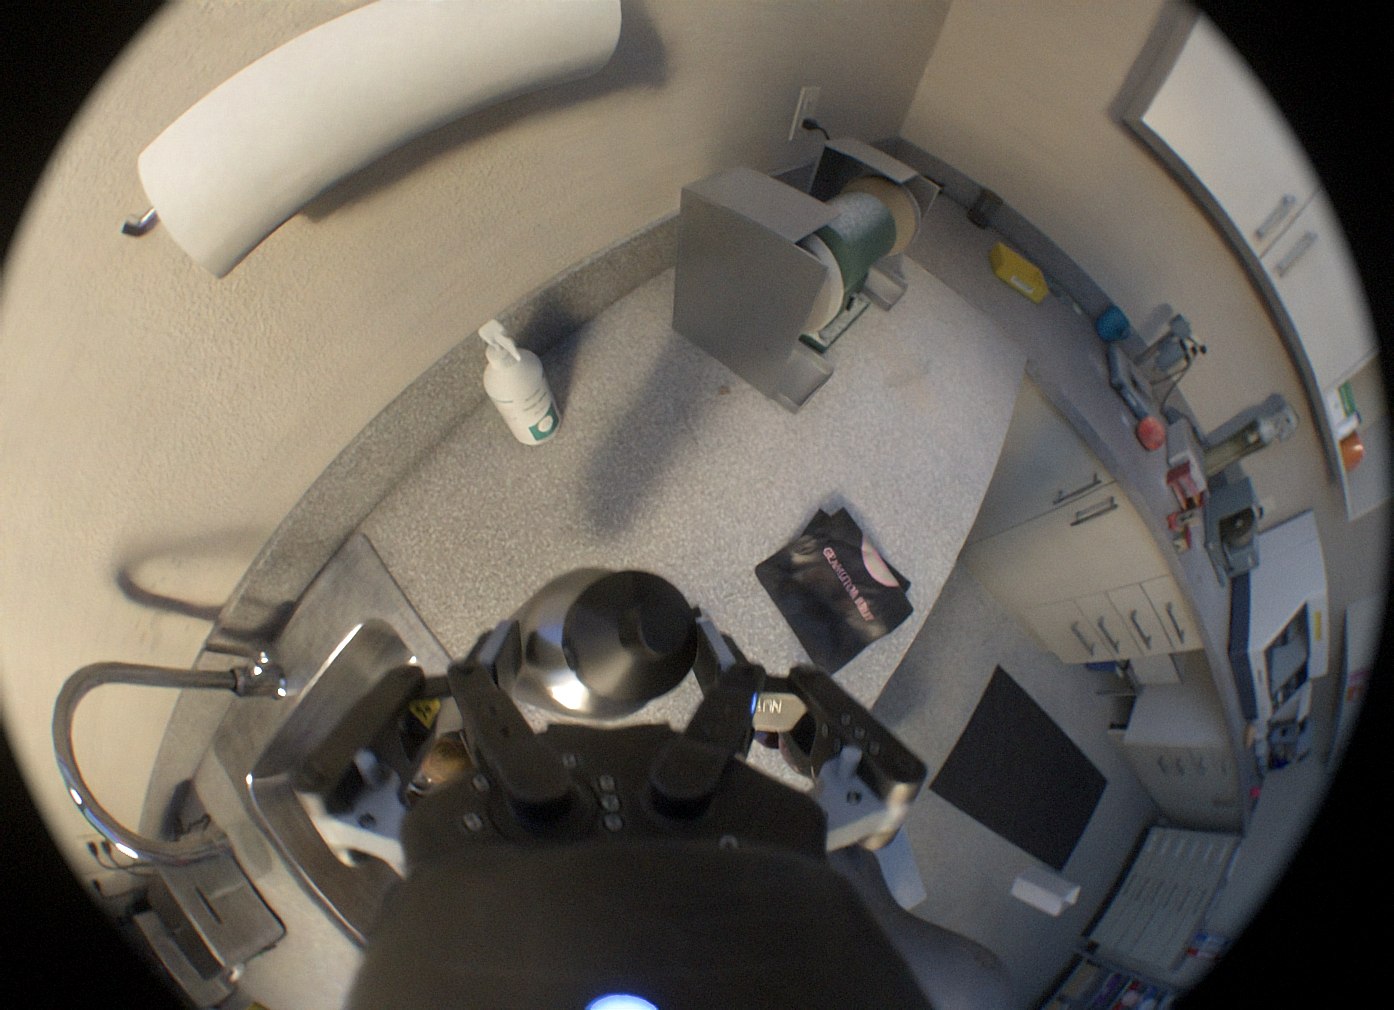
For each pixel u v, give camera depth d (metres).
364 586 0.385
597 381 0.499
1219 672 0.362
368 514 0.418
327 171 0.105
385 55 0.072
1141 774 0.899
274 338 0.205
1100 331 0.695
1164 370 0.479
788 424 0.494
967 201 0.817
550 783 0.056
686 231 0.373
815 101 0.469
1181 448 0.518
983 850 0.939
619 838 0.052
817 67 0.395
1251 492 0.326
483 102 0.144
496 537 0.422
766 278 0.356
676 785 0.059
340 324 0.257
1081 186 0.499
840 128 0.598
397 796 0.055
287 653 0.339
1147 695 0.950
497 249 0.345
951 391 0.541
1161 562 0.547
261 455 0.250
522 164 0.284
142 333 0.086
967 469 0.493
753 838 0.053
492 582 0.405
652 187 0.435
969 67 0.463
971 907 0.818
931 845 0.976
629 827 0.055
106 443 0.082
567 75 0.162
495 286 0.381
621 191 0.406
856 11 0.295
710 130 0.408
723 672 0.122
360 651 0.394
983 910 0.799
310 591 0.372
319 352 0.254
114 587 0.106
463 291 0.351
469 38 0.092
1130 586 0.674
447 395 0.416
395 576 0.396
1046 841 0.897
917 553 0.444
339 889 0.245
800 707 0.108
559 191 0.343
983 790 1.043
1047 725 1.128
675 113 0.348
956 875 0.905
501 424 0.471
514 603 0.399
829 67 0.408
